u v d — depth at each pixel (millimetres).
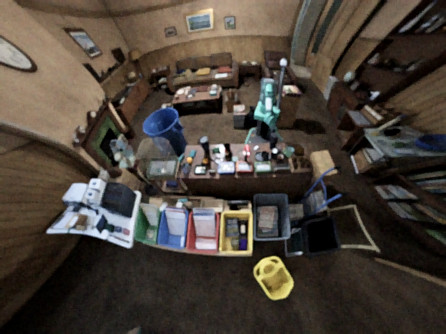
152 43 3334
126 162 1891
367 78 2223
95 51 2454
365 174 2170
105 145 3003
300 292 1457
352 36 2386
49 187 1815
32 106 1551
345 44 2476
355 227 1751
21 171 1650
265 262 1436
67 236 1997
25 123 1505
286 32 2967
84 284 1767
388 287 1440
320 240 1426
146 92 4070
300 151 1735
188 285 1683
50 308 1721
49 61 1710
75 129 1905
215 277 1736
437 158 1650
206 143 1691
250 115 2912
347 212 1893
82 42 2281
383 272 1492
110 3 2730
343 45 2513
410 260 1547
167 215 1575
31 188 1700
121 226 1514
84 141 1983
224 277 1725
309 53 4148
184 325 1414
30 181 1693
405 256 1562
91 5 2538
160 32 3085
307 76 4191
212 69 4097
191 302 1538
